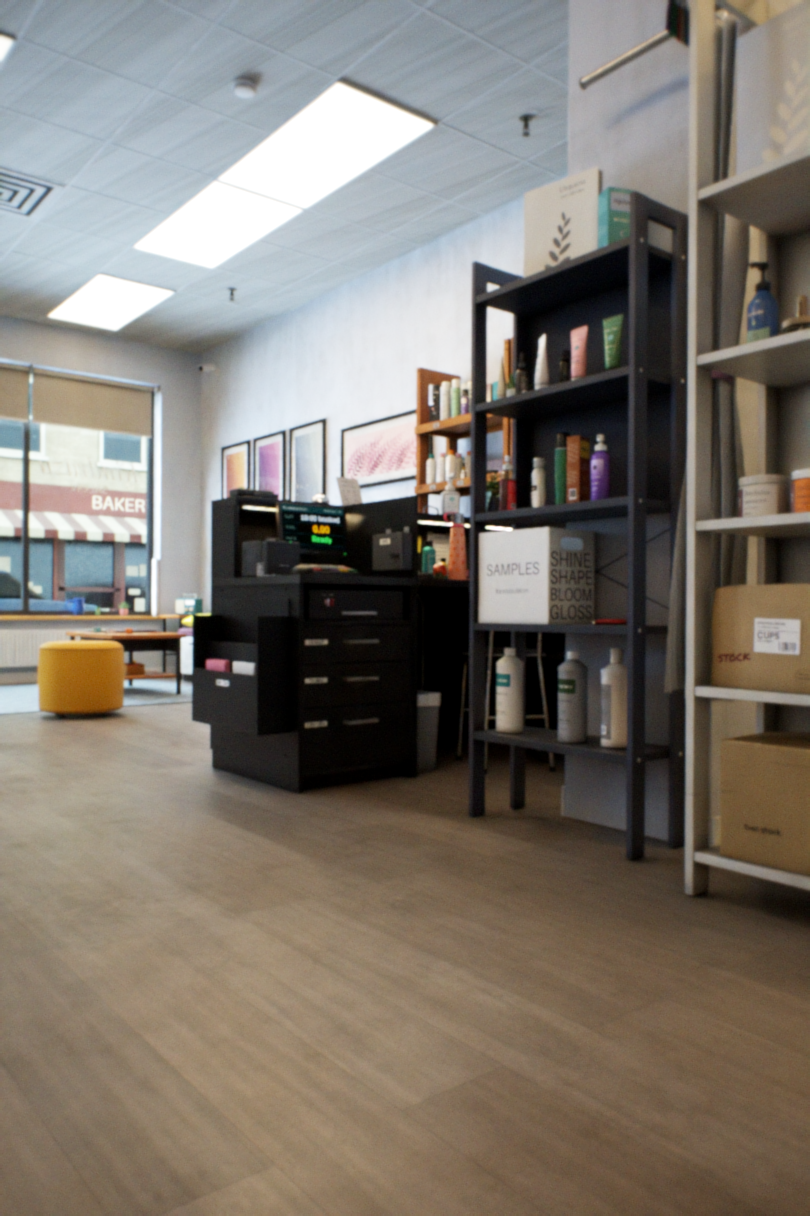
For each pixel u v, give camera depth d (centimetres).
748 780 188.7
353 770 324.9
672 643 222.6
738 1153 104.2
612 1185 98.3
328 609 312.9
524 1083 119.4
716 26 223.0
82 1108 112.8
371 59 391.2
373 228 564.4
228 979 152.3
